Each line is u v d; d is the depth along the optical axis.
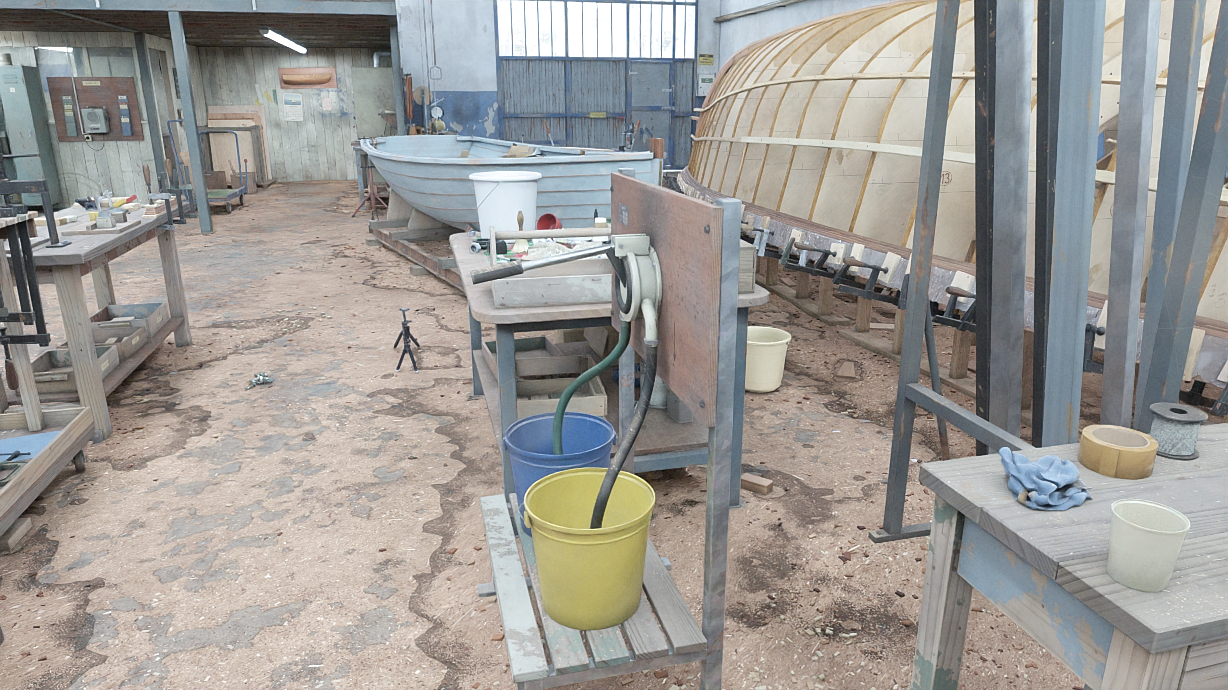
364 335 4.720
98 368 3.194
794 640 2.027
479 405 3.608
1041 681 1.878
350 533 2.556
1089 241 1.840
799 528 2.584
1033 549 1.032
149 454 3.120
